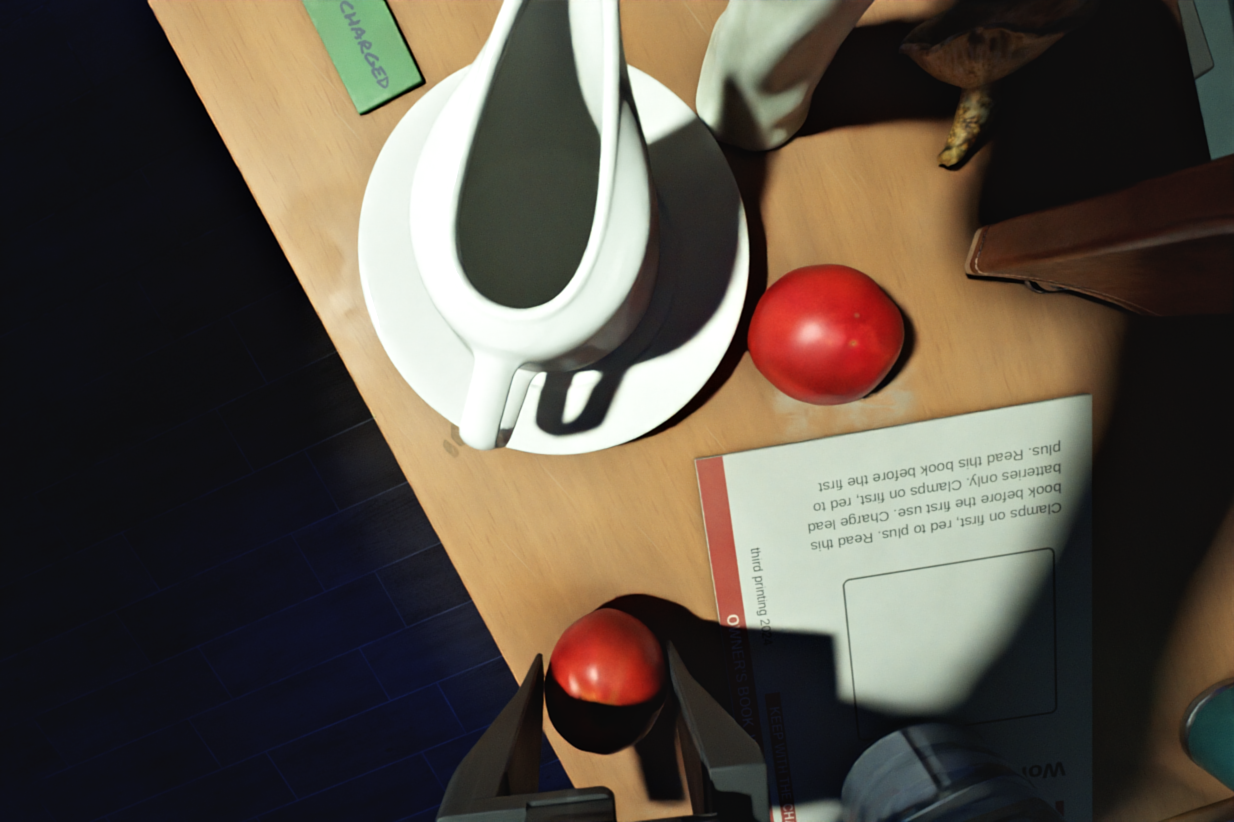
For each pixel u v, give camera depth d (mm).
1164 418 236
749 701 260
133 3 1038
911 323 228
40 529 1254
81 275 1139
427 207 137
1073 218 160
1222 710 252
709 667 261
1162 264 157
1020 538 243
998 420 232
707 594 253
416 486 243
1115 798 275
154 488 1233
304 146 215
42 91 1069
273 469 1223
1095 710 265
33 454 1218
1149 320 228
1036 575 247
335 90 211
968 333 229
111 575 1276
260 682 1332
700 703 185
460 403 213
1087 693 259
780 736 264
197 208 1112
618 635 213
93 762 1380
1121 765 271
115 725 1357
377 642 1309
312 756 1374
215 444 1212
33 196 1108
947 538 243
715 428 237
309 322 1157
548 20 123
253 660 1320
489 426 155
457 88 127
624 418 214
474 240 197
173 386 1186
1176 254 145
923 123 213
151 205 1111
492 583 253
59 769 1384
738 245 200
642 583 252
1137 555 249
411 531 1252
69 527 1252
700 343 209
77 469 1224
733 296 204
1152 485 242
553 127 164
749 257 223
